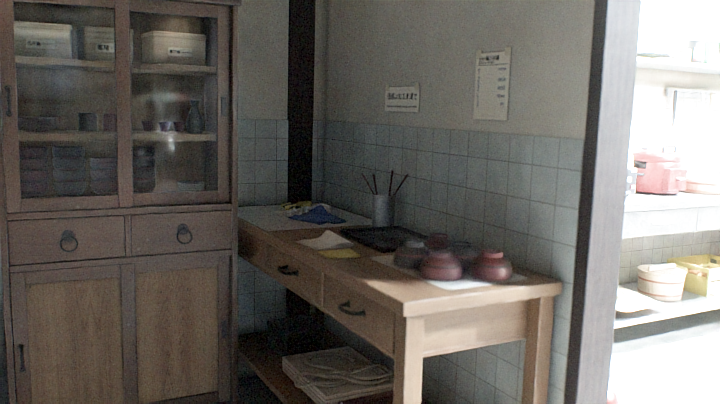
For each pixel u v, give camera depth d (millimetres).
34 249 2205
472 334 1746
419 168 2391
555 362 1831
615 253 1758
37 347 2261
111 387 2400
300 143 3035
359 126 2778
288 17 2929
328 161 3059
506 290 1694
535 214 1875
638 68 4010
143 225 2363
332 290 1956
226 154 2498
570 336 1777
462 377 2216
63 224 2237
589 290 1731
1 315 2549
